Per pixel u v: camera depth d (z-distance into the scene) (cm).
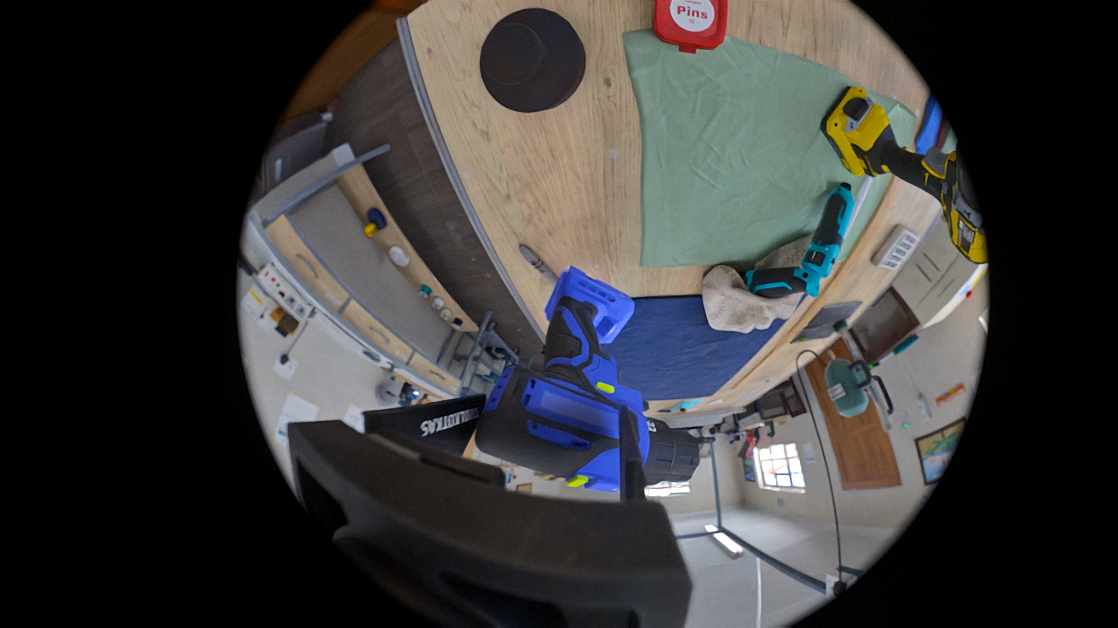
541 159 21.6
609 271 34.6
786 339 50.9
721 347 52.7
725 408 121.4
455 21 9.0
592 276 35.5
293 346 43.3
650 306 40.0
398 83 52.6
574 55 12.0
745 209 25.2
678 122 18.3
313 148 46.1
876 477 85.1
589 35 12.2
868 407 124.4
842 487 121.0
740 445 396.8
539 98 14.5
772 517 211.9
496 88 13.4
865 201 20.5
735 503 322.4
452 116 16.6
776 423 284.9
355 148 69.1
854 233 25.1
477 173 22.2
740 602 57.4
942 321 58.3
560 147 20.7
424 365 107.8
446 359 170.1
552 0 9.3
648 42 12.6
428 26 8.4
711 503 334.2
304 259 38.1
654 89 16.0
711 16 8.8
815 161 18.6
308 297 41.7
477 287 167.6
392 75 48.3
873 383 30.5
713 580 98.1
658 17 9.4
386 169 85.4
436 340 160.7
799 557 85.4
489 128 18.4
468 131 18.2
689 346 51.9
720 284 30.3
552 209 26.5
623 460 5.6
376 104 55.9
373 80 45.6
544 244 30.7
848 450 133.9
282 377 33.1
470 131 18.3
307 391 46.4
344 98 44.3
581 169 22.7
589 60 14.1
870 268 30.5
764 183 22.1
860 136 11.4
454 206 111.3
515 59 9.7
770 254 29.9
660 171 22.5
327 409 55.9
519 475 253.1
